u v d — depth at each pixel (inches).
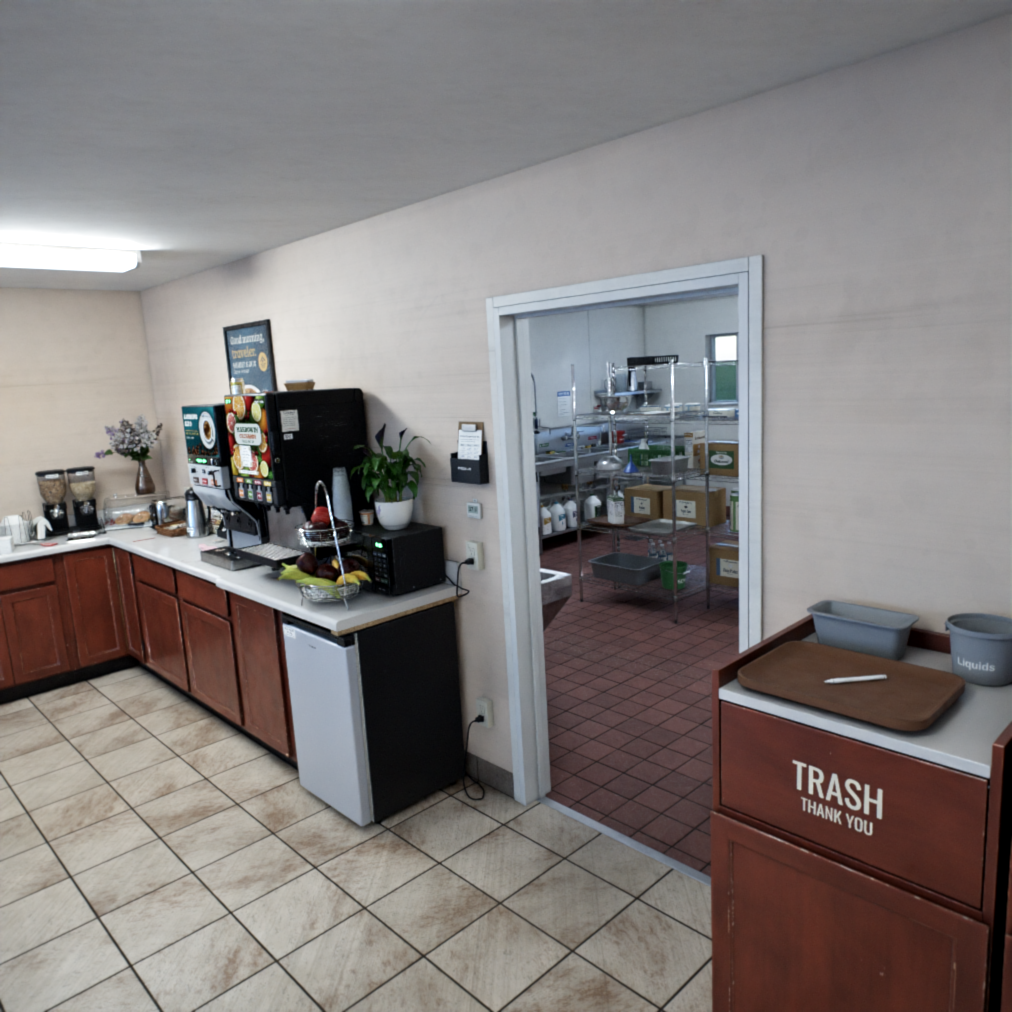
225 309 180.29
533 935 99.43
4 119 77.79
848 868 64.54
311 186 111.15
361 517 137.05
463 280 120.34
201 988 93.69
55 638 188.50
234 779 143.09
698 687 172.20
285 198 117.48
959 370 73.03
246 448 137.87
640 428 376.57
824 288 80.83
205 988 93.65
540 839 119.67
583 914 102.74
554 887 108.41
